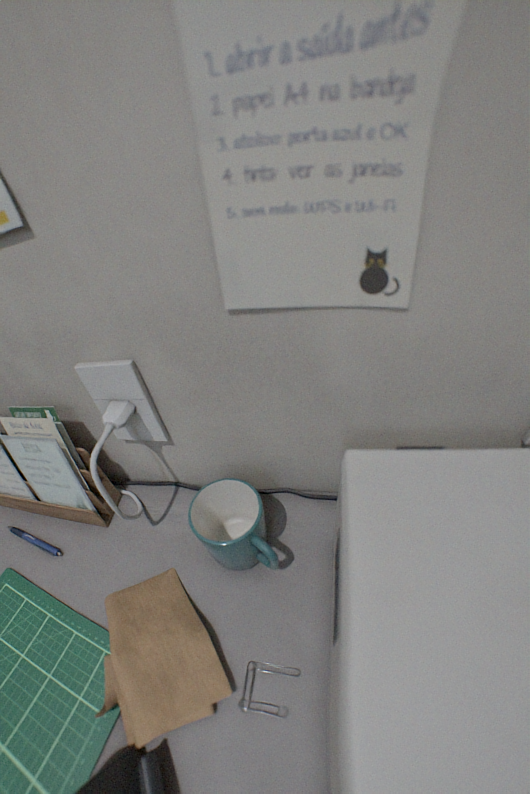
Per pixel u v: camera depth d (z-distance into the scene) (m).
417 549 0.185
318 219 0.206
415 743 0.118
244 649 0.305
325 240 0.215
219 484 0.367
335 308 0.253
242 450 0.399
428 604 0.160
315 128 0.166
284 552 0.382
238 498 0.387
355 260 0.222
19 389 0.383
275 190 0.196
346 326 0.262
